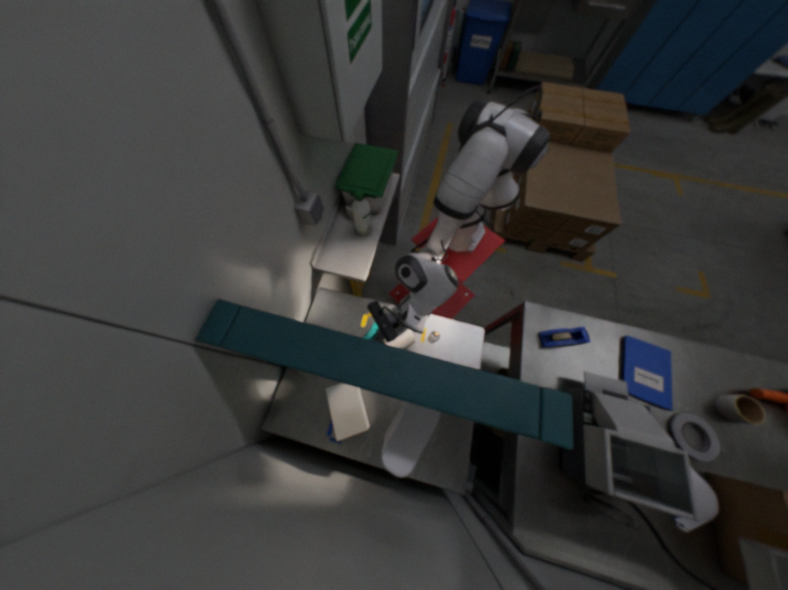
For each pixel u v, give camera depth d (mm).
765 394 769
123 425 392
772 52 2123
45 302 274
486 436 1361
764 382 825
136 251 350
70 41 247
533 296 1893
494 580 485
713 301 1882
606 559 651
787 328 1801
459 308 1840
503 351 1542
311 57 492
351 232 1008
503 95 2885
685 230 2140
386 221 1804
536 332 889
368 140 1239
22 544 295
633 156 2495
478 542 616
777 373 836
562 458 739
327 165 870
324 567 394
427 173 2394
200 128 396
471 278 1952
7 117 222
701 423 765
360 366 442
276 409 860
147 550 334
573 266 1997
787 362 1707
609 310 1851
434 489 914
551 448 749
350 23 509
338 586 365
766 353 1730
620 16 2140
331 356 448
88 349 323
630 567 645
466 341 955
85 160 278
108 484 392
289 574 362
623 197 2283
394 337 644
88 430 346
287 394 879
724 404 778
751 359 854
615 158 2483
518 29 2726
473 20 2465
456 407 416
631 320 1821
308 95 561
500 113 511
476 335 965
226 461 657
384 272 1970
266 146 552
